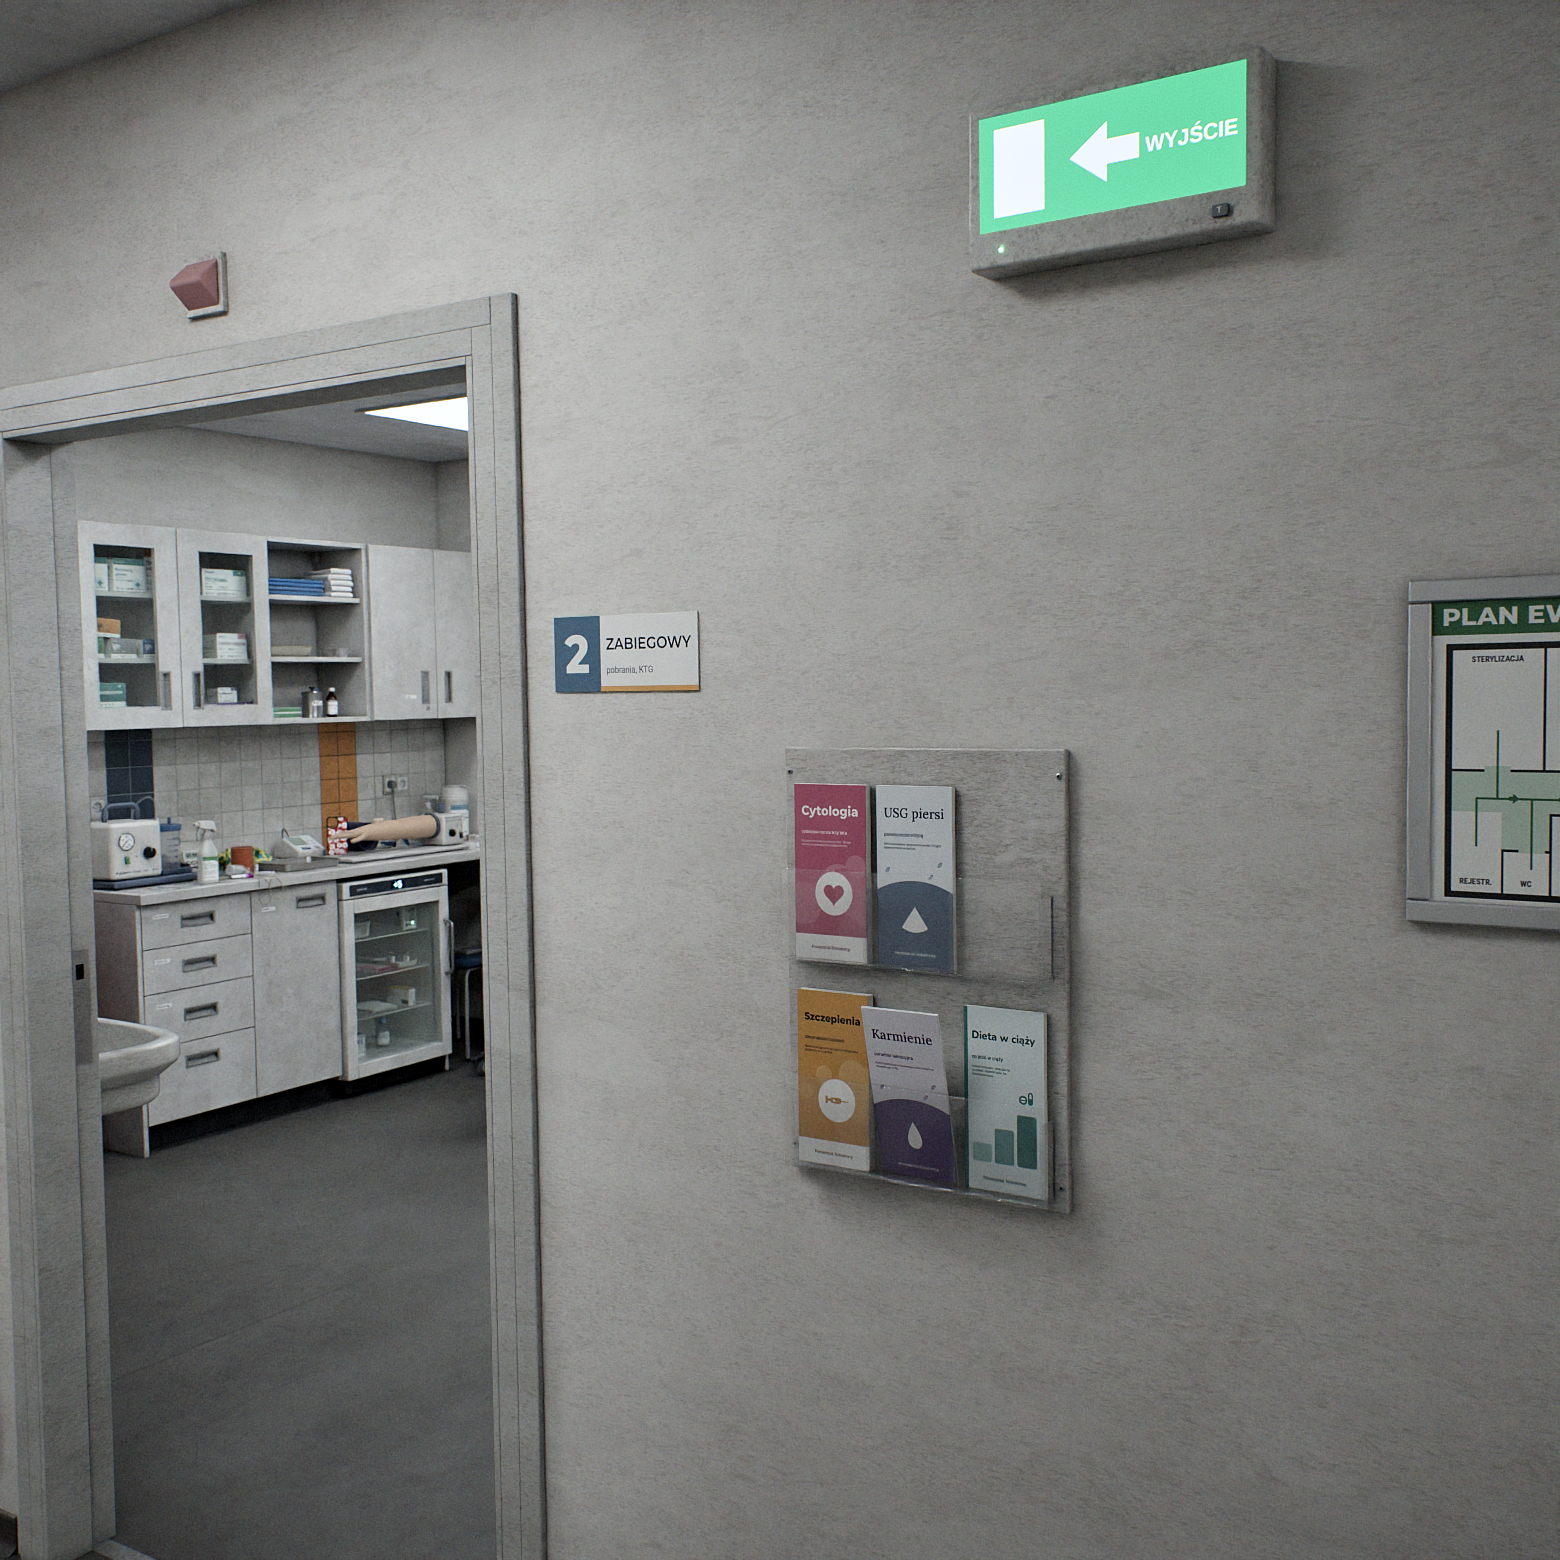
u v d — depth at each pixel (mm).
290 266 2470
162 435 6310
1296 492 1670
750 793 2064
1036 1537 1903
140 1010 5612
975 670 1881
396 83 2328
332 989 6303
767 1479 2111
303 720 6502
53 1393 2998
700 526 2082
